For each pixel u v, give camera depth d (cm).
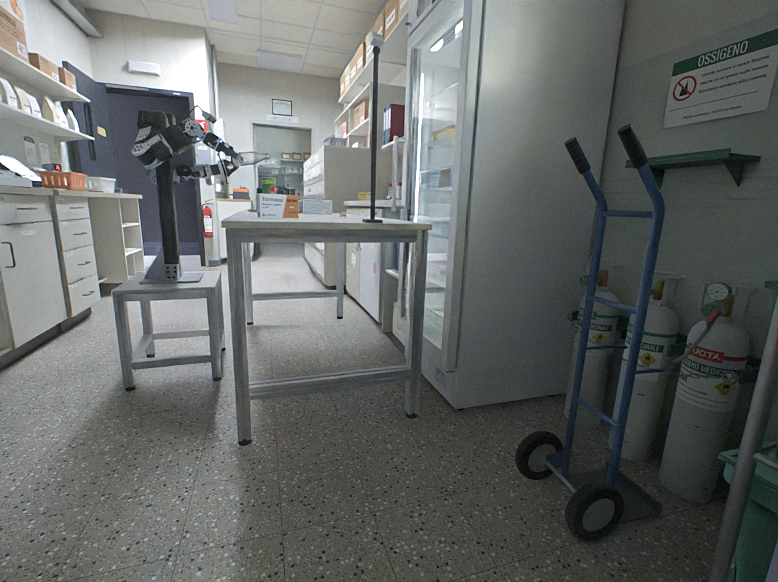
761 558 62.7
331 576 89.5
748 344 106.4
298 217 166.2
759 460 57.6
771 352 55.3
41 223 216.7
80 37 405.7
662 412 138.8
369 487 118.3
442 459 132.6
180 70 456.0
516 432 150.2
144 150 144.1
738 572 66.9
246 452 133.0
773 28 105.1
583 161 98.8
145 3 403.8
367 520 105.8
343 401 169.8
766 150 107.5
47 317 219.0
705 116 121.4
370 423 153.2
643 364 128.3
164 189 176.8
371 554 95.5
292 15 419.4
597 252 106.6
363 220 137.5
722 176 118.0
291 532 101.2
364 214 288.3
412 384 154.0
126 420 149.9
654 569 93.9
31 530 99.3
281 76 596.4
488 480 123.0
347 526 103.6
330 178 346.2
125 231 387.7
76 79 368.9
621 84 149.5
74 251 249.1
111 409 157.4
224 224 118.2
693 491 115.9
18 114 260.6
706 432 111.7
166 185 176.7
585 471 128.8
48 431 141.3
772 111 106.0
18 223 199.2
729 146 116.0
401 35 297.2
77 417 150.9
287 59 538.1
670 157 119.2
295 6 400.1
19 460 125.4
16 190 191.9
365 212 285.3
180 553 94.2
